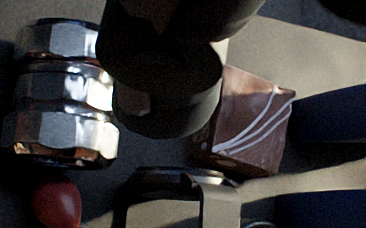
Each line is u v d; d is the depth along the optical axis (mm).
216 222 281
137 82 79
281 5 1782
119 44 73
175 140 351
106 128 269
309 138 397
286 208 385
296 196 381
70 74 265
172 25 67
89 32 267
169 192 290
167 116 86
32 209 283
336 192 360
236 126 351
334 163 434
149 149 340
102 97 271
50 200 276
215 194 283
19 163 293
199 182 286
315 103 392
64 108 262
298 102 403
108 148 271
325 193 365
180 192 290
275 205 394
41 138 255
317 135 391
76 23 267
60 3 316
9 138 264
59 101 261
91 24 270
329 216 359
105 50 74
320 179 423
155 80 78
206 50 71
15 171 292
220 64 73
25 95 264
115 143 277
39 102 263
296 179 409
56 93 261
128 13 69
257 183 387
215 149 339
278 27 415
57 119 258
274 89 372
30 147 256
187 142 356
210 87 78
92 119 262
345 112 375
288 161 406
